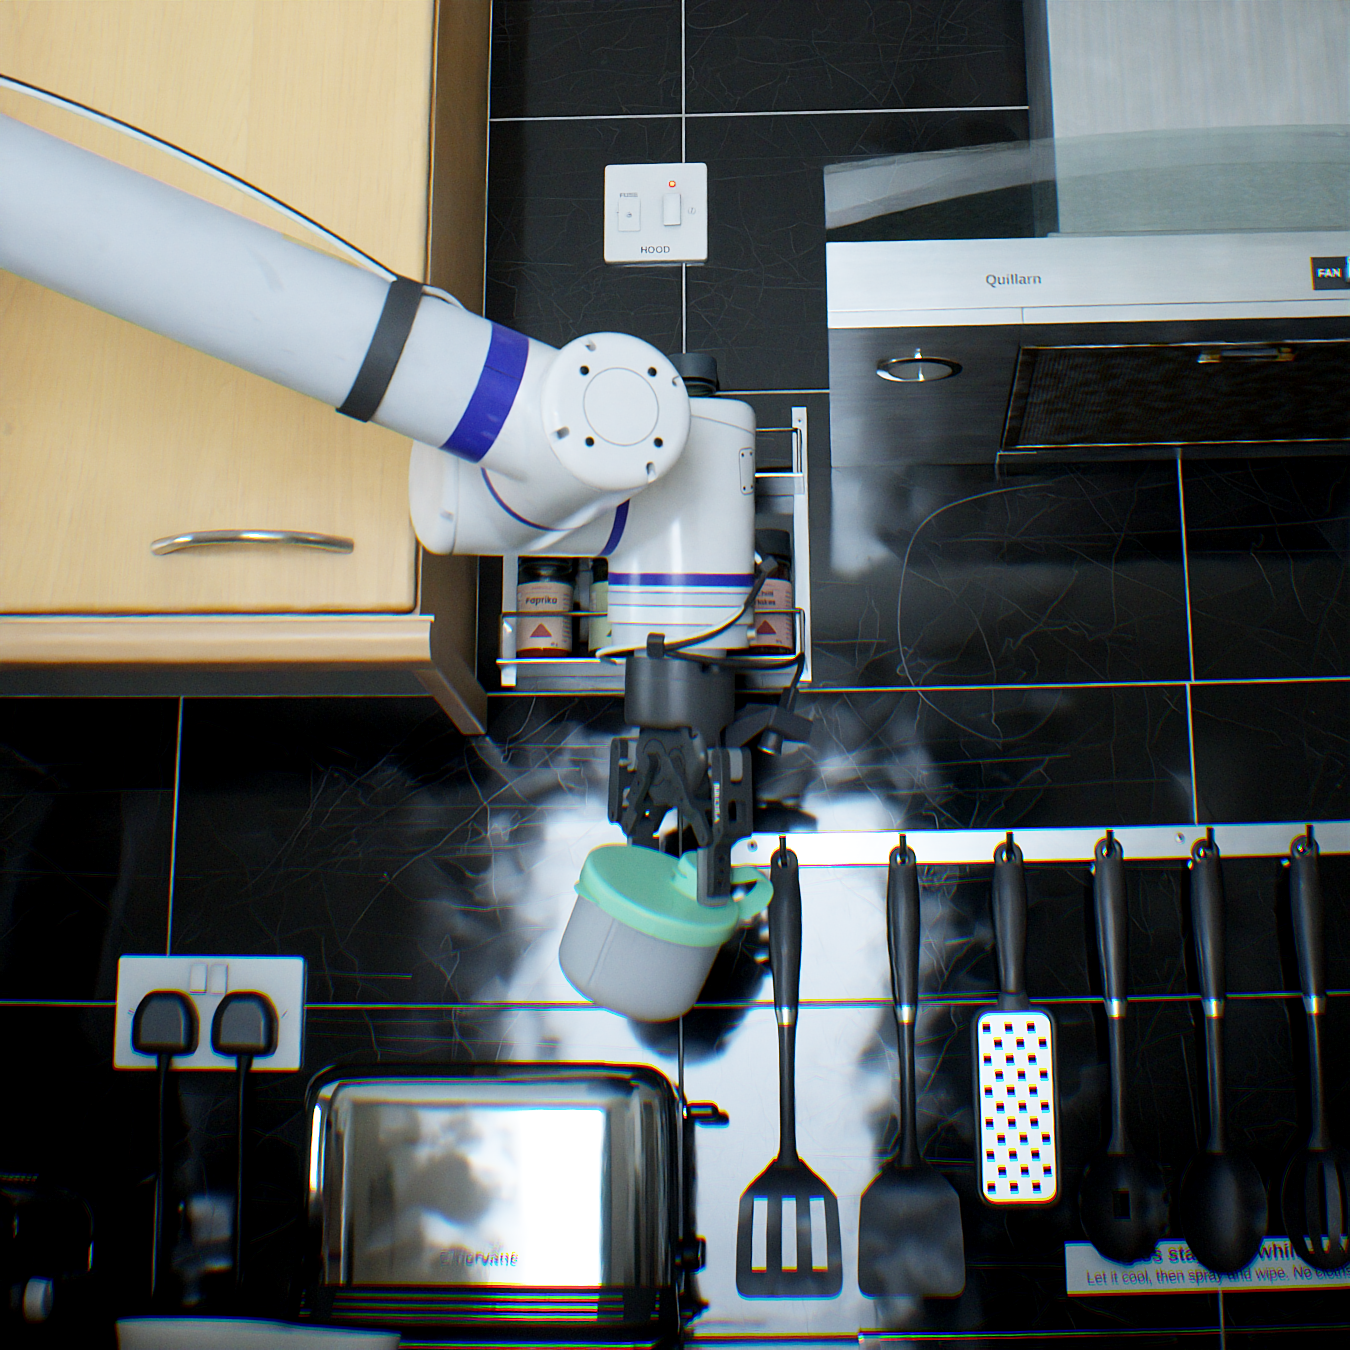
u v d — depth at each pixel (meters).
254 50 2.082
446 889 2.152
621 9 2.424
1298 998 2.088
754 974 2.117
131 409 1.982
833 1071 2.087
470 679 2.102
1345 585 2.205
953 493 2.250
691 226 2.337
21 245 1.643
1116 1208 2.038
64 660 1.913
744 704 2.195
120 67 2.082
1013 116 2.369
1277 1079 2.067
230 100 2.068
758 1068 2.090
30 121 2.069
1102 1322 2.008
